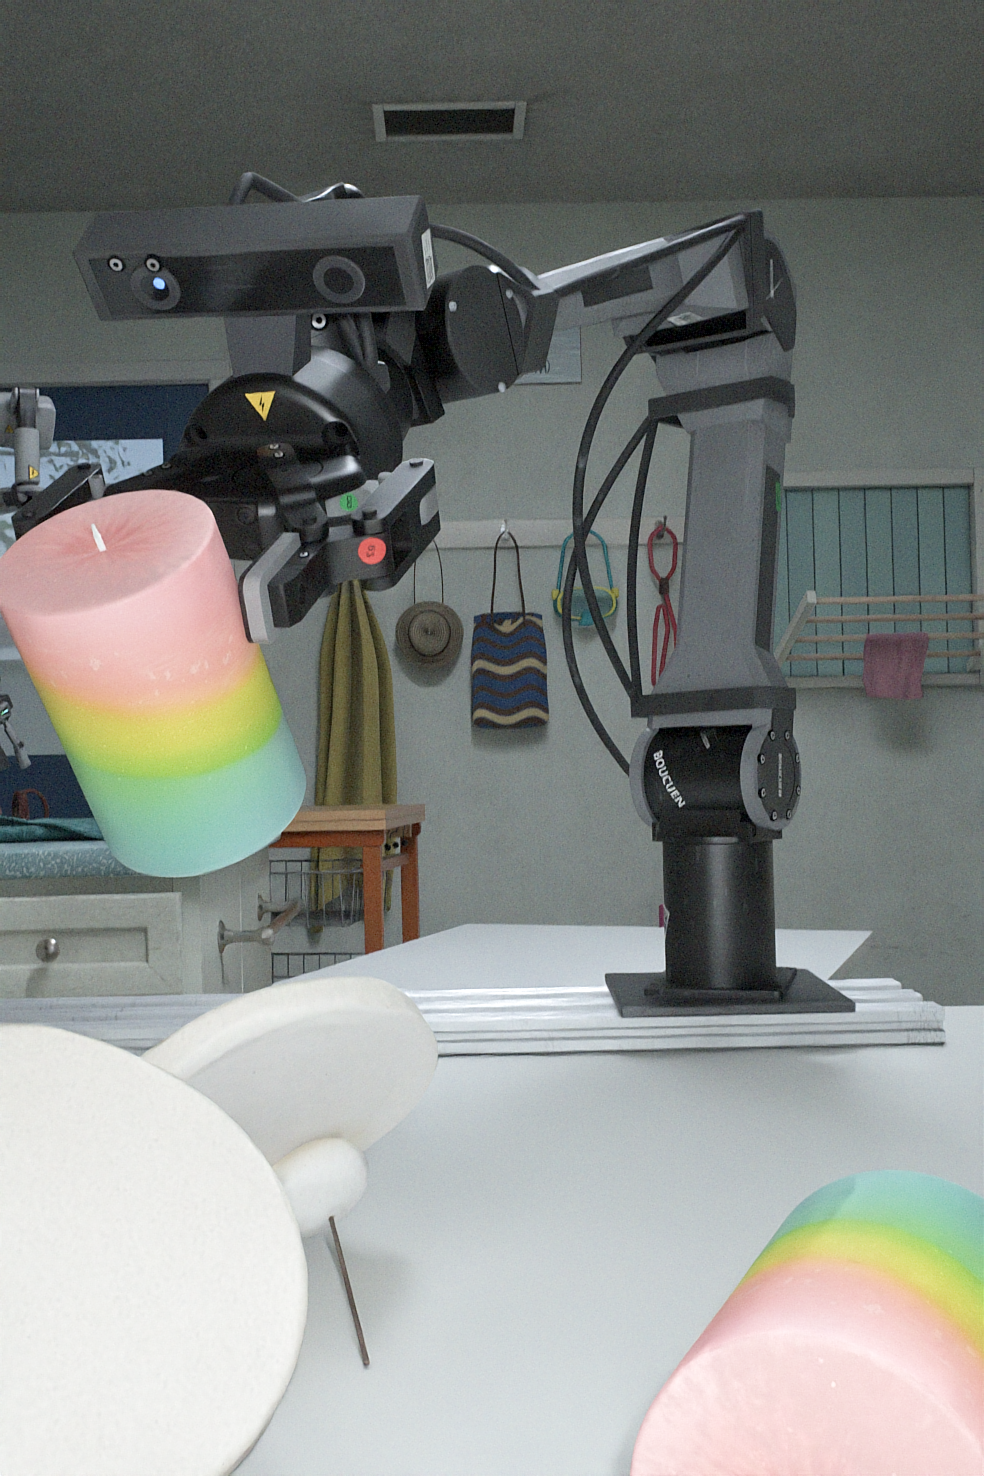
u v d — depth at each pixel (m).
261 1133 0.467
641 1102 0.695
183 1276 0.345
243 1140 0.376
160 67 3.042
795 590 3.844
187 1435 0.319
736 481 0.871
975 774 3.860
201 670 0.423
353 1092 0.479
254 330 0.529
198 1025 0.419
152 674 0.415
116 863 1.912
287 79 3.111
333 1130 0.492
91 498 0.527
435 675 3.832
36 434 2.021
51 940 1.889
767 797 0.828
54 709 0.430
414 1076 0.492
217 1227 0.357
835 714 3.853
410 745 3.829
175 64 3.031
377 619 3.830
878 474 3.816
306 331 0.539
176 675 0.419
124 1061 0.382
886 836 3.853
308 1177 0.473
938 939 3.854
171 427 3.837
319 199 0.566
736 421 0.878
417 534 0.493
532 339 0.673
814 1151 0.603
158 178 3.621
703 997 0.828
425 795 3.829
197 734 0.431
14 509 2.045
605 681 3.841
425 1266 0.478
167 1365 0.328
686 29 2.938
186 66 3.041
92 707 0.420
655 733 0.876
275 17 2.850
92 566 0.418
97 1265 0.340
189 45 2.952
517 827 3.833
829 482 3.813
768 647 0.870
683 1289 0.452
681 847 0.845
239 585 0.431
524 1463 0.343
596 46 3.000
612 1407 0.372
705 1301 0.442
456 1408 0.373
